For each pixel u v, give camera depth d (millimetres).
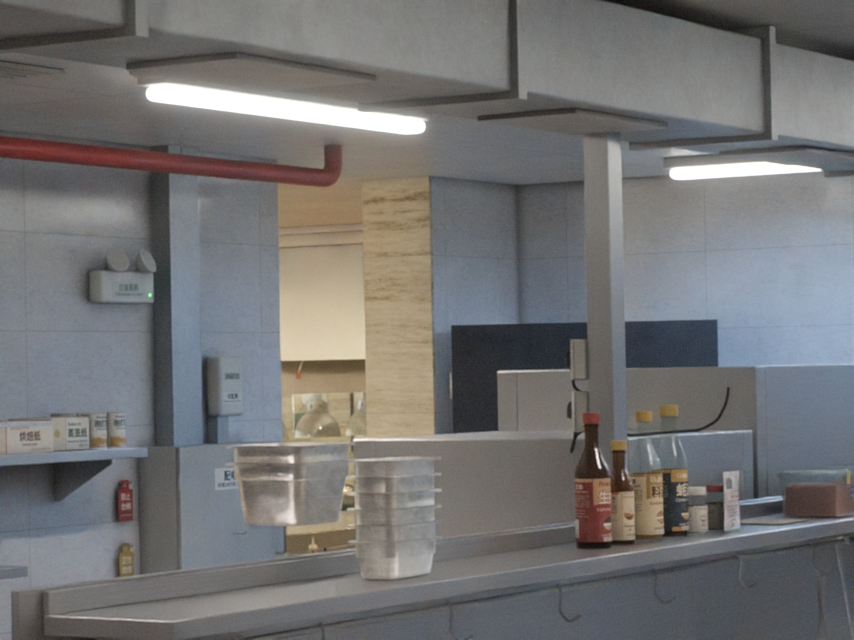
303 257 12670
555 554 4734
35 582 7585
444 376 9592
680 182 9715
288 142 8071
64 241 7743
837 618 6188
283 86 4344
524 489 5476
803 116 5696
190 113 7132
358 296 12495
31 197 7619
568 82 4770
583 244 9936
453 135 7943
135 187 8043
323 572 4297
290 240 12652
